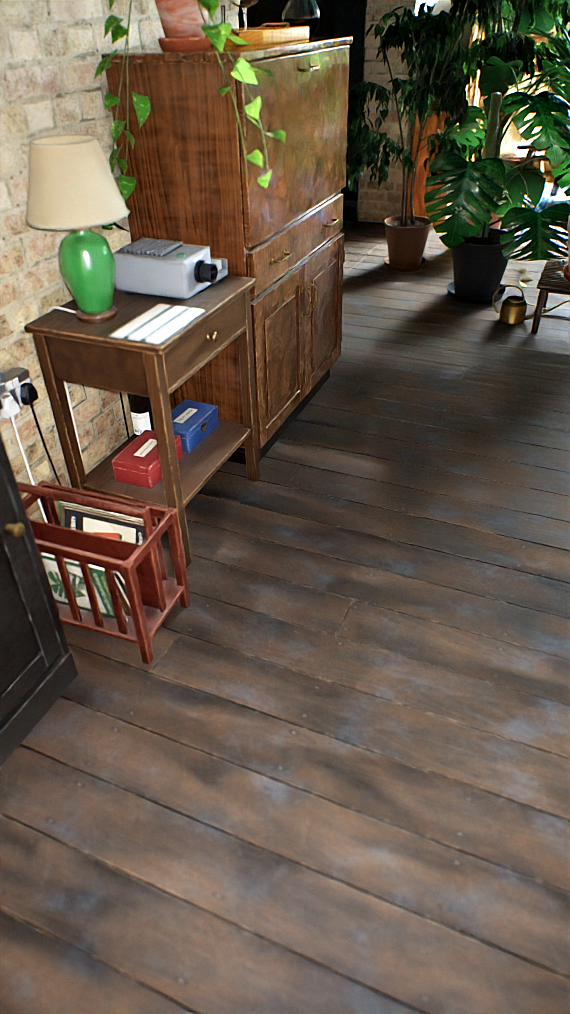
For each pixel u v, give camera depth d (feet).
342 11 14.767
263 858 4.434
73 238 5.367
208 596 6.420
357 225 16.888
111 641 5.995
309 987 3.840
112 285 5.652
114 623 5.784
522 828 4.547
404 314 12.026
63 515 6.096
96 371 5.749
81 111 6.066
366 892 4.258
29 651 5.083
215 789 4.834
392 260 13.955
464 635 5.943
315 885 4.288
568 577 6.495
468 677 5.573
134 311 5.933
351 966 3.919
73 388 6.814
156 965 3.949
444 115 15.314
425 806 4.691
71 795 4.825
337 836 4.538
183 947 4.022
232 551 6.938
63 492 5.474
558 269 11.282
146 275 5.990
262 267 6.841
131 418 7.868
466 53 11.925
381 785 4.826
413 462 8.179
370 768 4.936
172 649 5.901
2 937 4.090
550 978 3.842
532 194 12.435
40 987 3.873
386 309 12.243
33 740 5.198
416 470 8.037
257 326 7.029
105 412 7.384
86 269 5.404
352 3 14.609
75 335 5.567
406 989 3.819
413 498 7.588
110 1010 3.775
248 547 6.982
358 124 11.827
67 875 4.376
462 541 6.967
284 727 5.236
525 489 7.670
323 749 5.072
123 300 6.164
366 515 7.361
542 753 4.995
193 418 7.227
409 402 9.396
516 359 10.419
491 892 4.224
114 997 3.825
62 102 5.824
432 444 8.498
